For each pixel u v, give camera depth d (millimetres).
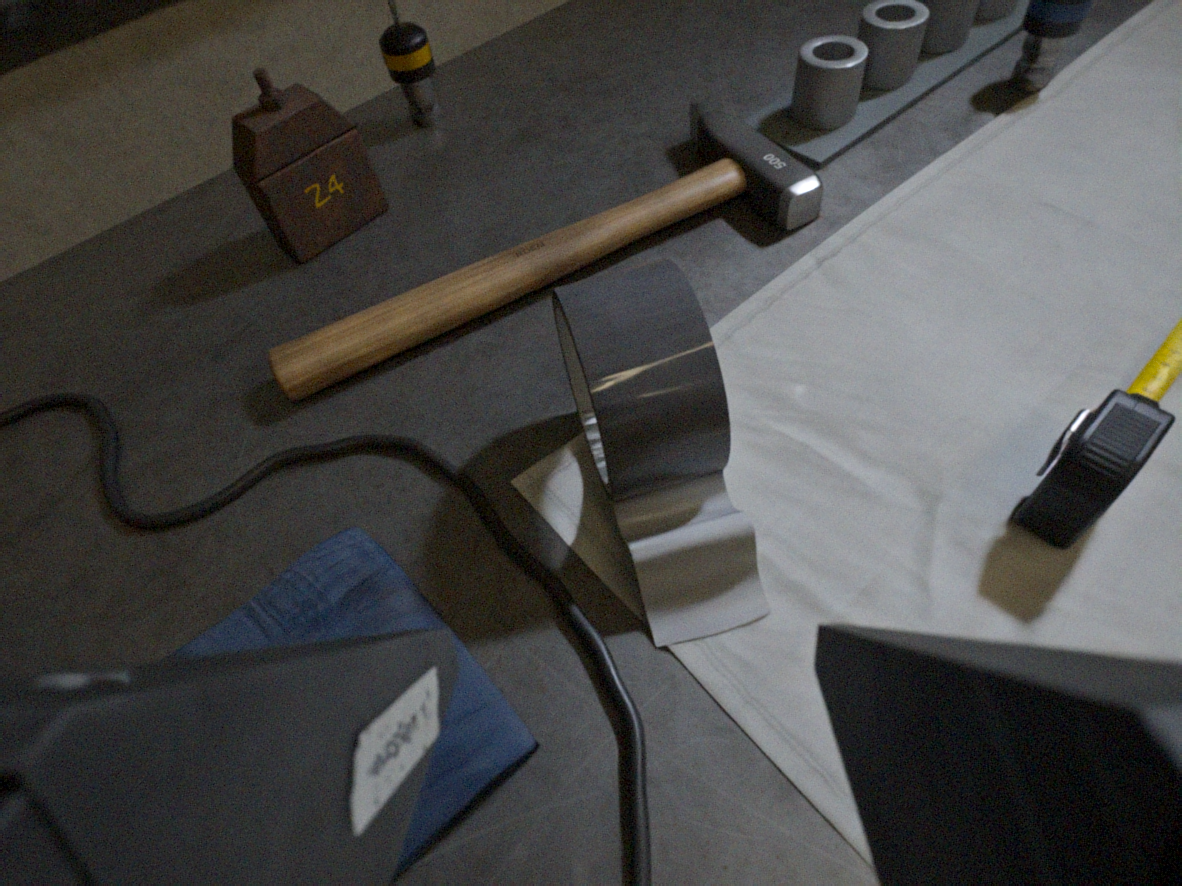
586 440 339
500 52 583
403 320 372
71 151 467
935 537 289
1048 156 423
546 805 248
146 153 496
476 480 333
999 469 304
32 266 480
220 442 366
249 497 343
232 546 327
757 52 536
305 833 79
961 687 67
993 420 319
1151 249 368
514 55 578
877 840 96
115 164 487
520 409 356
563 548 307
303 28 513
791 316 371
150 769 56
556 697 270
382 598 295
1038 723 53
